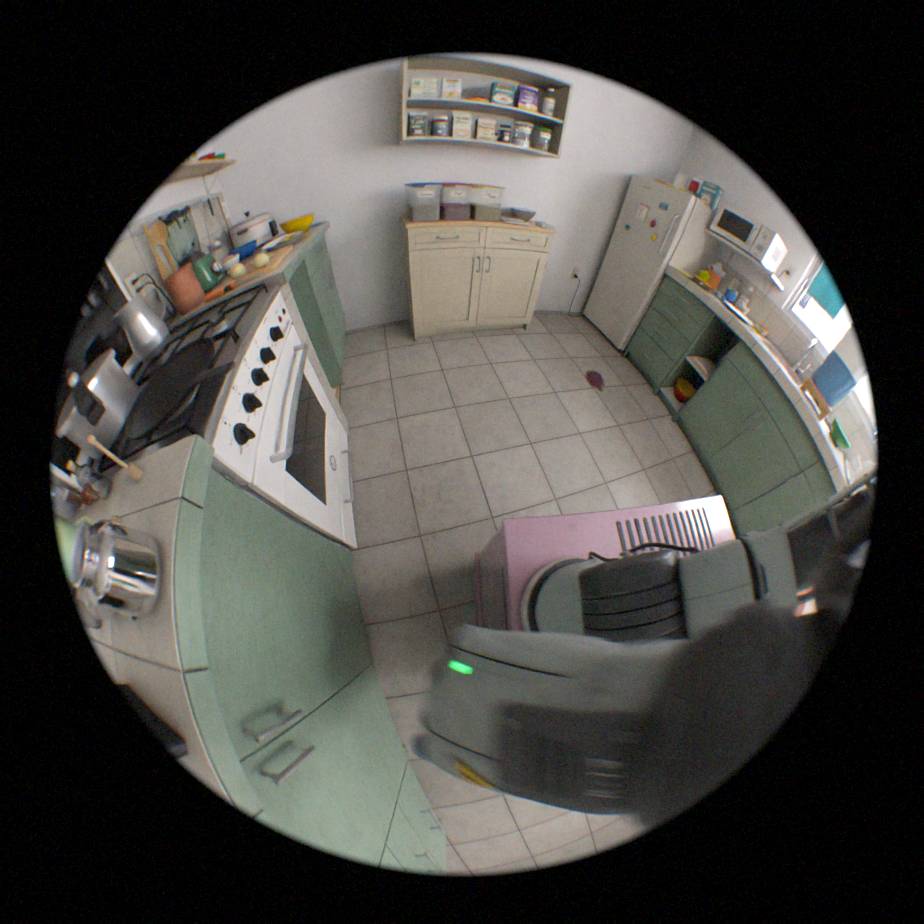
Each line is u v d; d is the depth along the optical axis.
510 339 1.787
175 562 0.155
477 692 0.057
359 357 1.606
